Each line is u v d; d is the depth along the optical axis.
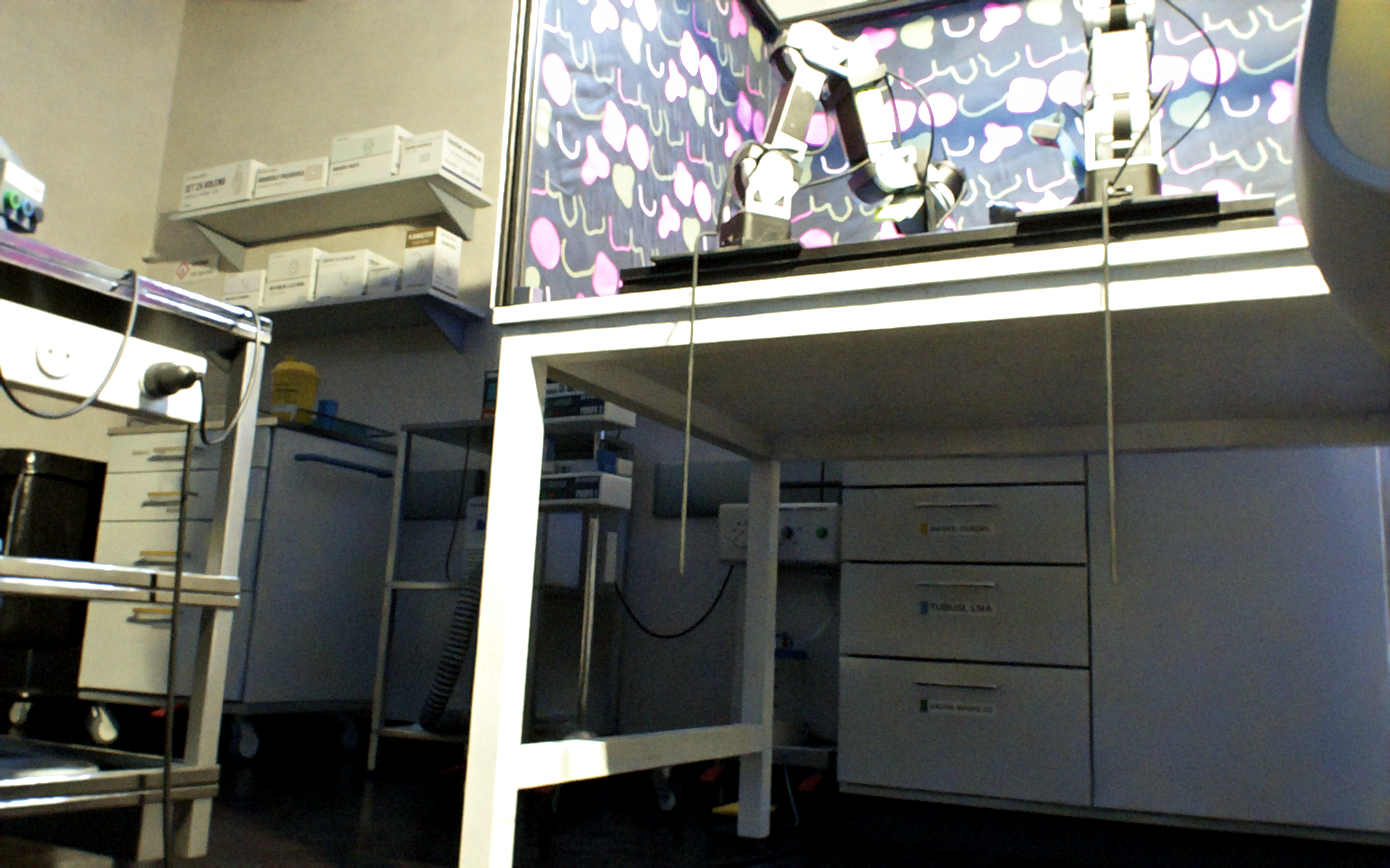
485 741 1.489
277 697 3.241
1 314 1.034
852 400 1.978
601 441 2.615
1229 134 2.124
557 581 3.221
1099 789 2.159
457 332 3.735
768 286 1.422
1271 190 2.074
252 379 1.286
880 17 2.480
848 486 2.496
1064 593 2.252
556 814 2.441
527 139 1.642
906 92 2.424
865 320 1.368
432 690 2.893
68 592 1.120
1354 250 0.347
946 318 1.325
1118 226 1.267
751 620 2.294
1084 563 2.247
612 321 1.524
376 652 3.597
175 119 4.650
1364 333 0.389
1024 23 2.338
